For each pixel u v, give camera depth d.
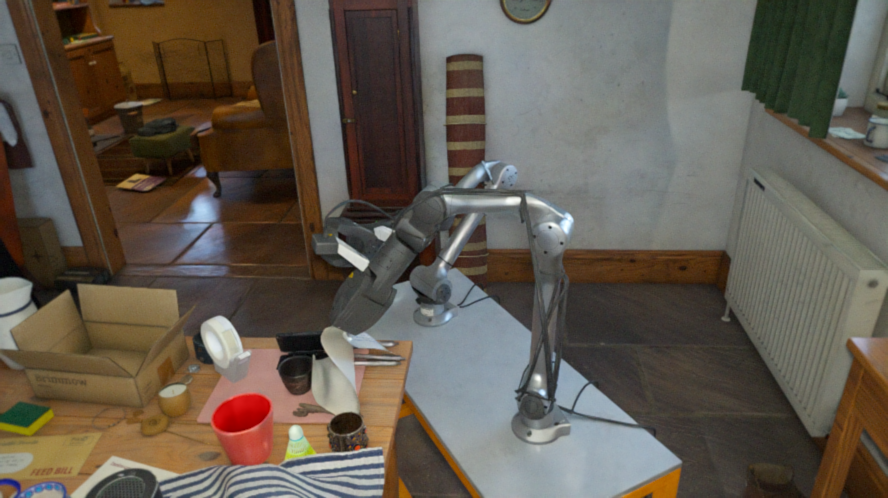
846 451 1.378
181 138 4.905
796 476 2.004
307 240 3.194
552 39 2.689
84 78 6.260
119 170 5.035
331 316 1.226
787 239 2.137
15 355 1.204
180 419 1.227
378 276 1.194
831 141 2.056
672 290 3.081
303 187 3.064
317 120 2.929
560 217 1.087
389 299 1.221
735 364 2.537
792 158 2.354
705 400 2.347
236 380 1.311
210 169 4.336
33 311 1.373
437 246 2.970
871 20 2.315
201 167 5.077
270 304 3.082
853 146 2.001
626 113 2.803
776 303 2.232
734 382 2.435
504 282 3.207
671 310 2.918
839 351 1.819
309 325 2.901
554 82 2.768
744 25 2.605
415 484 2.027
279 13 2.710
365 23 2.510
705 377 2.469
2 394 1.313
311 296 3.138
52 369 1.249
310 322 2.923
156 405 1.266
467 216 1.661
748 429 2.202
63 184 3.159
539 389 1.212
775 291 2.228
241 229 3.919
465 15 2.674
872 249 1.843
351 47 2.561
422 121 2.828
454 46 2.733
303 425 1.200
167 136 4.783
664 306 2.951
